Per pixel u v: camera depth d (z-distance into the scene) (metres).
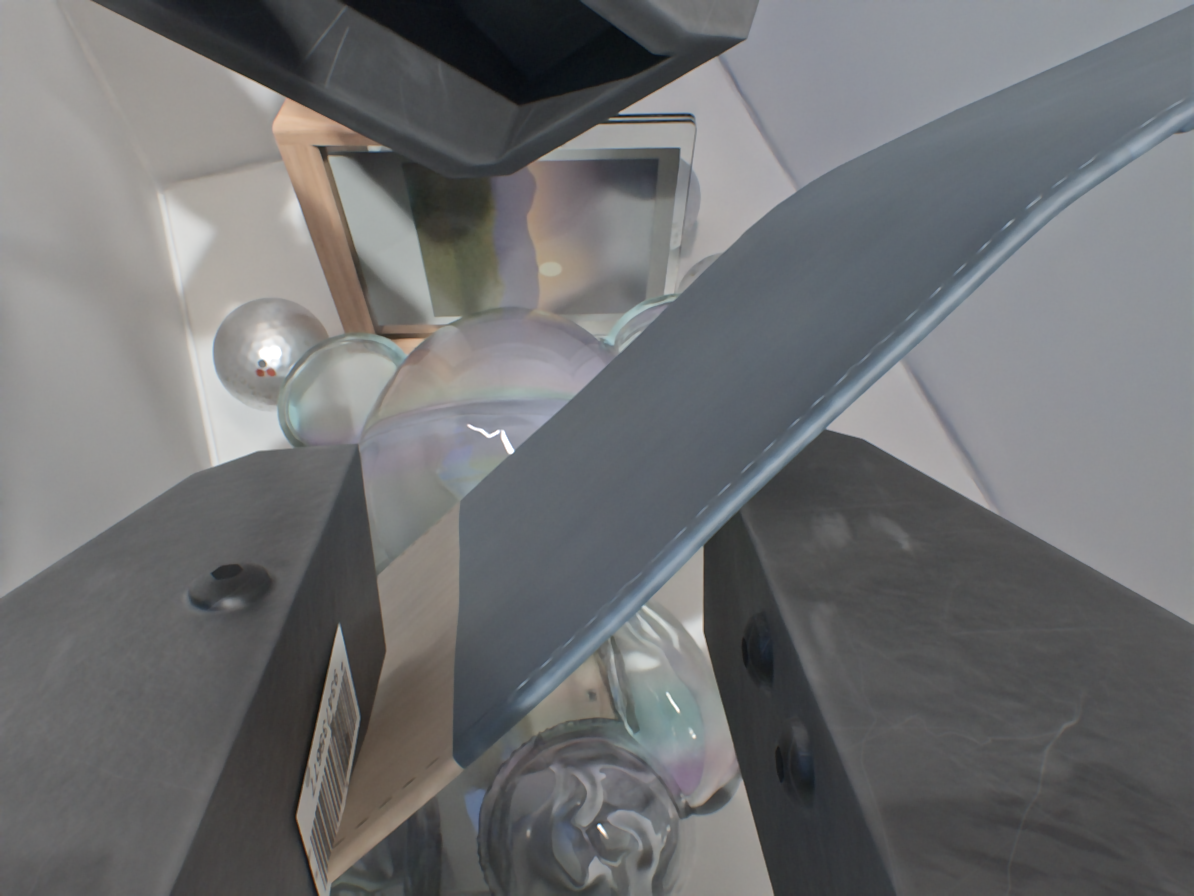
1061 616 0.070
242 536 0.084
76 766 0.059
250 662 0.067
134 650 0.069
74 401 0.241
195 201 0.440
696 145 0.461
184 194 0.442
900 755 0.057
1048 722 0.060
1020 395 0.338
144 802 0.056
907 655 0.066
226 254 0.426
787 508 0.085
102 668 0.068
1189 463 0.275
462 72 0.079
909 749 0.058
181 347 0.392
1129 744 0.058
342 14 0.072
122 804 0.056
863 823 0.053
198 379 0.400
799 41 0.413
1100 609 0.070
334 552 0.089
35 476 0.202
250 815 0.062
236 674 0.066
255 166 0.456
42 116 0.294
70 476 0.222
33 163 0.268
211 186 0.445
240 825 0.061
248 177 0.448
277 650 0.070
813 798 0.064
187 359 0.397
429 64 0.077
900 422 0.389
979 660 0.065
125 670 0.067
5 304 0.216
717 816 0.317
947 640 0.067
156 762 0.059
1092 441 0.309
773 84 0.446
